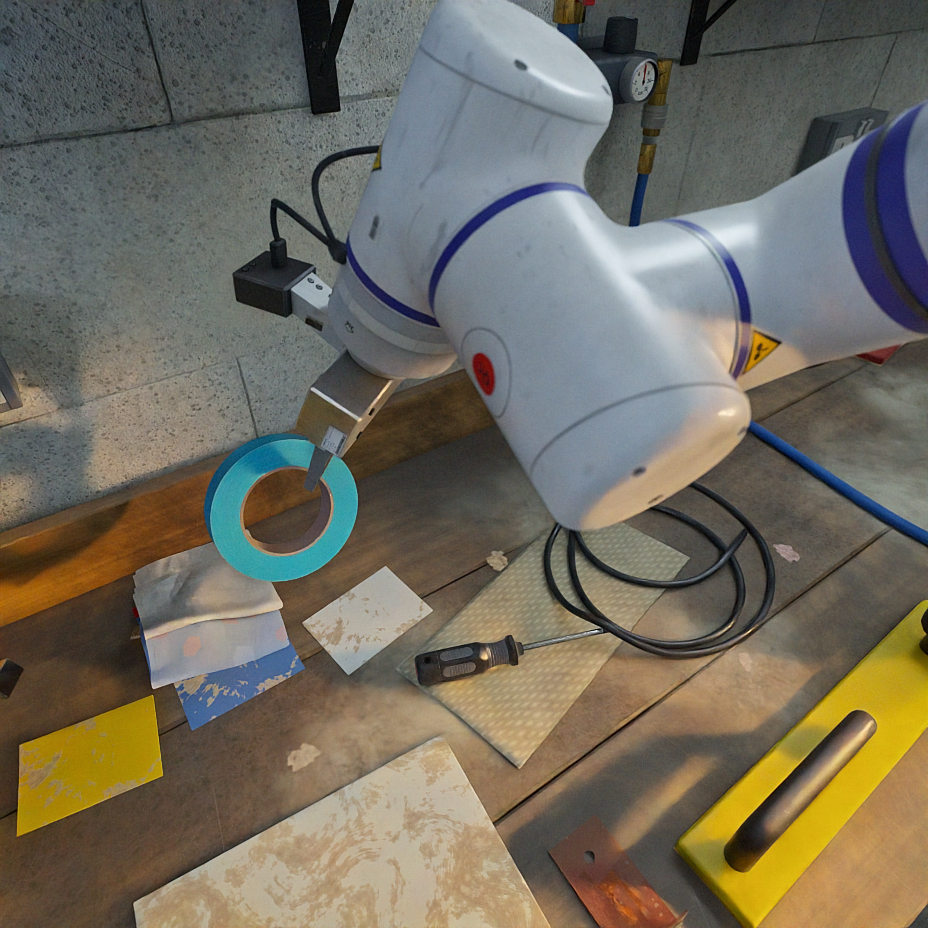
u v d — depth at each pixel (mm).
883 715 565
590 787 533
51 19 451
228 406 700
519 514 779
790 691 600
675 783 535
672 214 941
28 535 613
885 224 255
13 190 492
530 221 281
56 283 543
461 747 558
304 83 565
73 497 657
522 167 291
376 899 467
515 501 796
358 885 474
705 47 800
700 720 578
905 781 537
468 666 591
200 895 469
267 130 569
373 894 469
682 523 768
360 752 554
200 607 626
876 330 289
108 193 528
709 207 979
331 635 643
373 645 635
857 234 266
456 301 298
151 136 523
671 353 253
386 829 503
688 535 753
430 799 521
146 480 693
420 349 388
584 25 690
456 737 565
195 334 635
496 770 543
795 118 978
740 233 301
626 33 652
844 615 666
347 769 543
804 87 950
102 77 485
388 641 639
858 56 982
